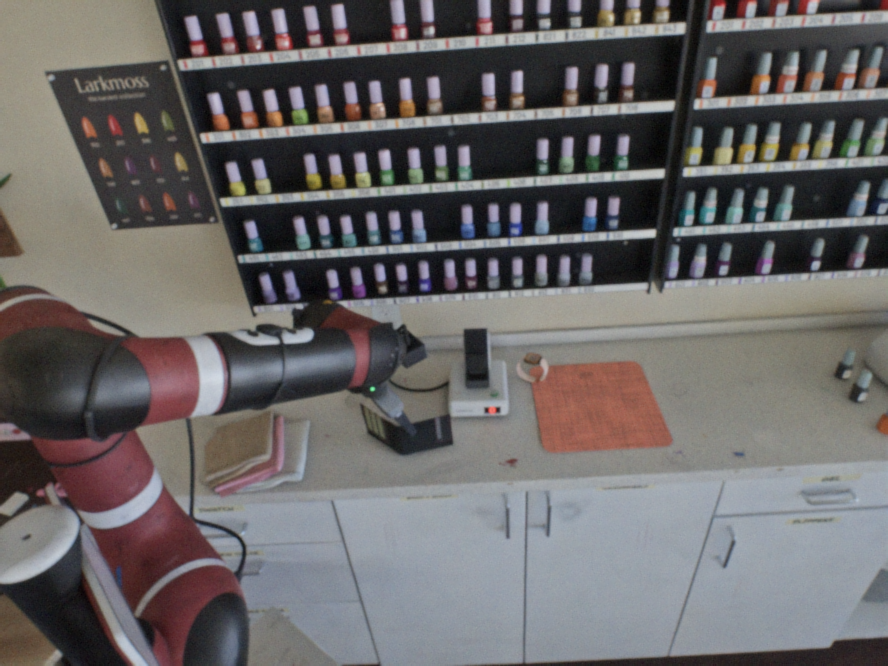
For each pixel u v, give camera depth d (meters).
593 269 1.349
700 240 1.307
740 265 1.345
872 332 1.411
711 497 1.180
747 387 1.281
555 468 1.130
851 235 1.302
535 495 1.171
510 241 1.229
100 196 1.240
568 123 1.156
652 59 1.087
